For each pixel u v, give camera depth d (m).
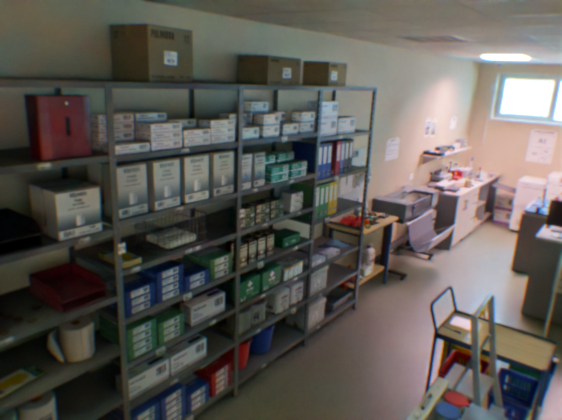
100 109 2.904
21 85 2.048
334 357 4.416
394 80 6.121
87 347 2.658
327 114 4.148
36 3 2.490
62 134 2.275
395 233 7.134
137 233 3.306
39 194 2.399
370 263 5.990
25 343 2.801
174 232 2.971
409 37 4.746
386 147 6.335
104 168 2.598
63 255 2.903
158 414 3.175
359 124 5.604
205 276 3.269
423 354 4.529
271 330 4.174
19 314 2.437
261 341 4.142
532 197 8.131
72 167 2.835
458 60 7.927
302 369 4.212
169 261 3.106
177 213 3.582
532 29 3.592
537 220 6.398
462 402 2.517
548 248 5.137
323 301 4.775
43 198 2.397
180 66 2.783
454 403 2.506
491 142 9.079
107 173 2.591
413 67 6.517
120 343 2.764
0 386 2.400
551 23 3.212
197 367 3.368
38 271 2.796
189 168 2.959
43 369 2.568
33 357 2.670
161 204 2.834
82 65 2.757
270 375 4.108
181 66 2.790
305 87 3.732
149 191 2.798
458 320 3.718
